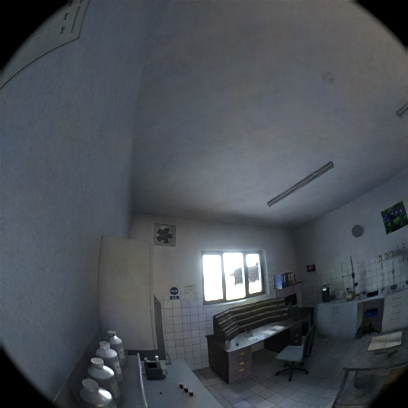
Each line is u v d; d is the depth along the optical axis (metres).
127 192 1.585
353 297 1.882
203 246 2.879
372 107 0.668
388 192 1.754
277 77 0.716
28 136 0.099
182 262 2.590
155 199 2.213
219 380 1.432
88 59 0.152
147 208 2.484
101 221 0.679
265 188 2.081
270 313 2.592
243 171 1.714
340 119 0.926
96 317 0.476
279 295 3.168
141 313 0.624
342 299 2.135
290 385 0.964
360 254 2.252
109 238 0.703
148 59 0.572
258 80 0.756
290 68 0.633
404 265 1.164
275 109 0.966
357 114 0.811
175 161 1.499
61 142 0.212
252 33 0.449
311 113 0.946
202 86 0.807
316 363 1.262
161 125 1.078
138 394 0.183
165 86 0.776
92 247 0.543
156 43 0.483
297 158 1.490
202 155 1.448
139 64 0.517
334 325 1.900
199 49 0.561
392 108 0.535
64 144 0.227
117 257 0.688
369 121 0.822
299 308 2.958
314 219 3.587
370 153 1.225
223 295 2.748
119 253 0.700
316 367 1.154
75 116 0.231
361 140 1.081
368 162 1.392
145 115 0.965
